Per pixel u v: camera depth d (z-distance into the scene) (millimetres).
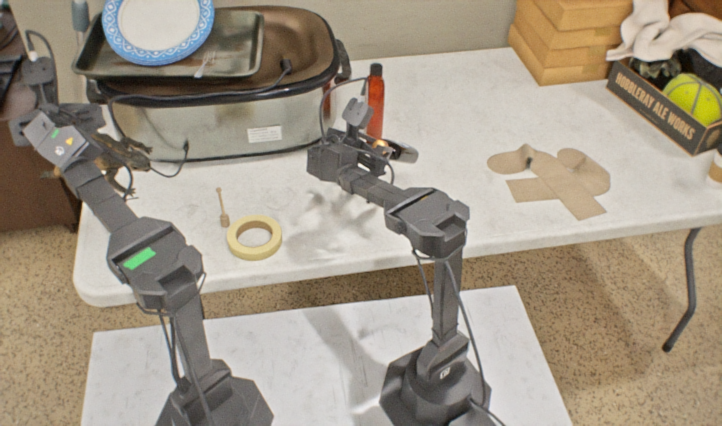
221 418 1101
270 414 1187
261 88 1400
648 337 2122
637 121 1711
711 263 2355
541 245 1434
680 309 2205
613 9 1661
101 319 2112
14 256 2286
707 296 2248
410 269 2295
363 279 2257
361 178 1091
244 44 1534
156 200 1454
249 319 1341
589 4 1653
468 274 2286
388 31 1921
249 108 1429
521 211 1462
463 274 2286
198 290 885
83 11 1467
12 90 2049
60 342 2047
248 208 1445
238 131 1467
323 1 1808
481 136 1648
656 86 1718
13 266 2255
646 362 2055
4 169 2086
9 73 2087
